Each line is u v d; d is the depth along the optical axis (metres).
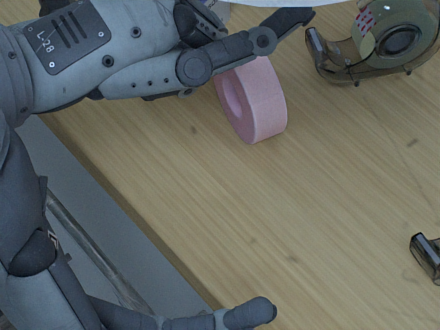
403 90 0.693
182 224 0.632
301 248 0.617
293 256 0.614
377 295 0.594
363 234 0.621
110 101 0.699
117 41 0.505
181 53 0.531
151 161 0.665
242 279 0.605
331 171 0.652
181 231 0.629
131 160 0.666
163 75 0.518
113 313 0.480
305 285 0.601
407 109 0.682
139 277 0.806
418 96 0.689
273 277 0.605
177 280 0.710
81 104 0.699
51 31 0.506
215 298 0.601
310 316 0.587
